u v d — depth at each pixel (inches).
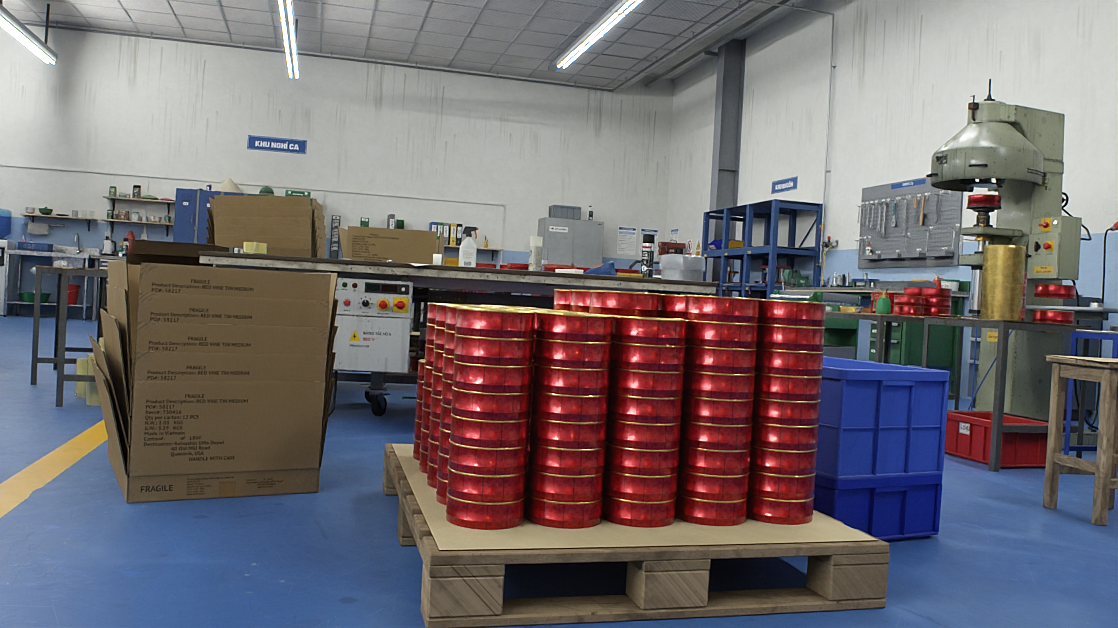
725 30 441.07
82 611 63.88
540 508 74.75
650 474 75.85
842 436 94.44
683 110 527.32
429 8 403.06
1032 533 104.85
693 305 79.14
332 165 492.89
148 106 467.22
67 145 457.30
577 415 74.04
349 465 123.62
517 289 174.82
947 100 300.34
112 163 463.27
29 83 451.72
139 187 462.36
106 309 464.21
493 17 410.96
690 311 79.51
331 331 106.70
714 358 77.68
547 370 74.74
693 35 414.74
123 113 464.06
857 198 349.61
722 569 84.44
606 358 75.59
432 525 72.66
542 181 524.37
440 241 215.80
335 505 100.55
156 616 64.04
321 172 491.44
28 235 453.44
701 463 78.02
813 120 384.54
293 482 104.56
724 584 79.84
